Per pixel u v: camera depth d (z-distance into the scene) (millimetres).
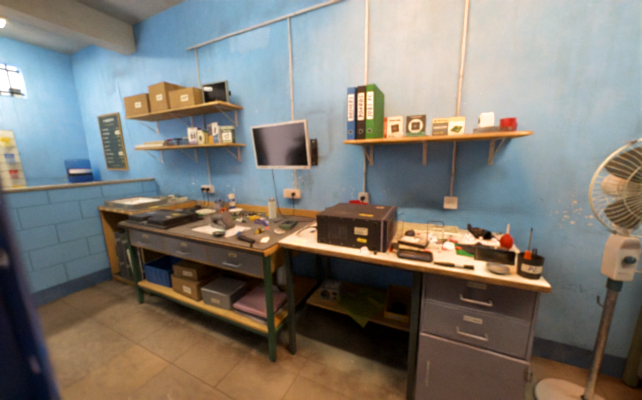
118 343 1709
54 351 1648
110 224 2534
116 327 1875
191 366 1507
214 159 2485
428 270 1052
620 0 1124
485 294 1007
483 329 1035
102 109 3250
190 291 1846
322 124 1891
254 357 1566
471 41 1393
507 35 1319
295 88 1937
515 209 1444
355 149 1810
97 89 3216
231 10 2071
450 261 1097
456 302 1064
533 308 946
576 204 1319
